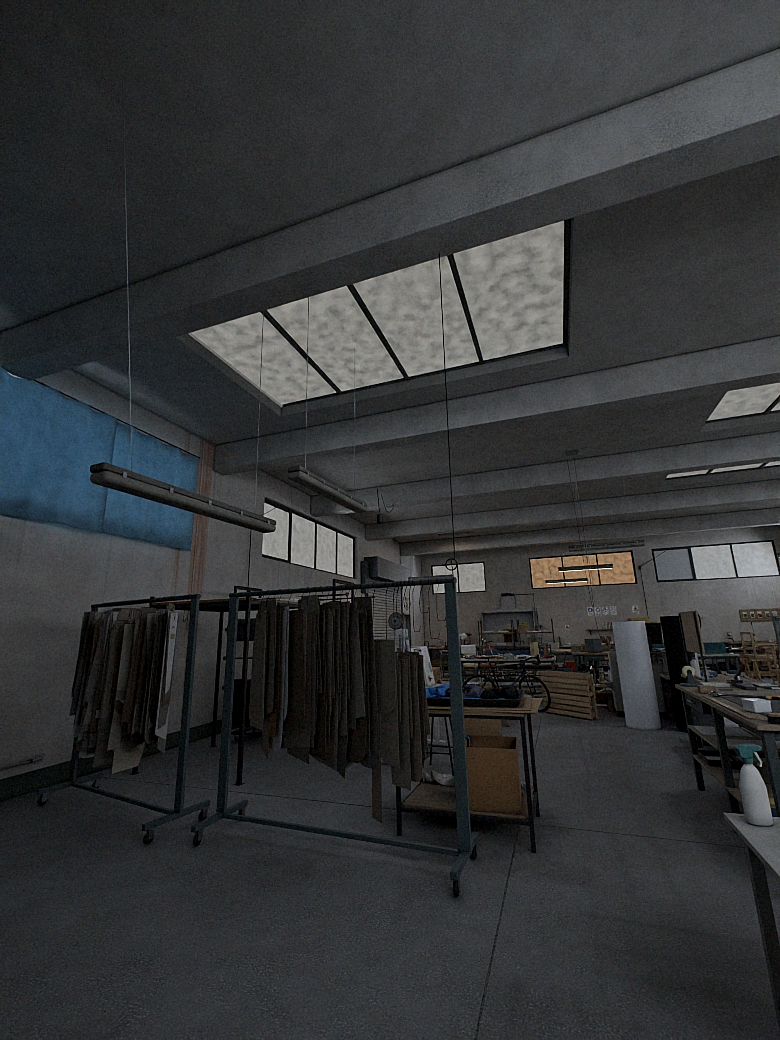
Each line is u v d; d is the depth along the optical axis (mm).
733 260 4023
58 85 2627
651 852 2999
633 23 2422
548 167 2879
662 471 8142
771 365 5046
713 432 7633
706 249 3897
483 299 4686
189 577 6780
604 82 2681
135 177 3163
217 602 5165
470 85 2679
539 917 2356
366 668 3216
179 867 2964
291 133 2911
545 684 8093
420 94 2717
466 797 2849
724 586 15044
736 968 1973
